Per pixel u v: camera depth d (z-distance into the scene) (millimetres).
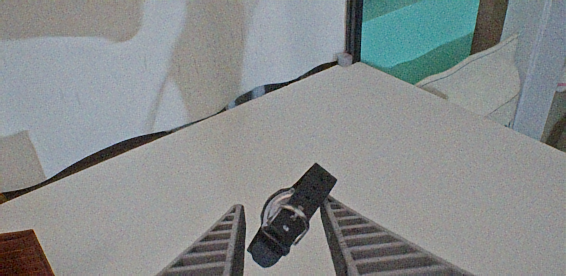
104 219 524
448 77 1022
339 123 665
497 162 577
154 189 563
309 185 199
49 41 537
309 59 797
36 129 558
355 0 755
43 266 383
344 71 798
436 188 543
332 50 819
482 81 1102
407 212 512
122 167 602
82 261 475
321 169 203
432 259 146
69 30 545
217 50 669
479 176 557
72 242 497
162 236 499
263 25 714
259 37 723
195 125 677
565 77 1378
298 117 683
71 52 558
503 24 1227
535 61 1196
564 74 1373
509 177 553
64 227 516
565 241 469
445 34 1154
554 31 1192
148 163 606
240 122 678
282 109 703
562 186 536
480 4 1257
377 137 632
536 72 1228
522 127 1327
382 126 654
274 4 700
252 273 453
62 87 568
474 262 452
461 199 526
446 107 688
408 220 502
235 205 216
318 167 203
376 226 175
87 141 618
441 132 636
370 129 649
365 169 577
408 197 532
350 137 635
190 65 643
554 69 1299
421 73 1158
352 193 542
